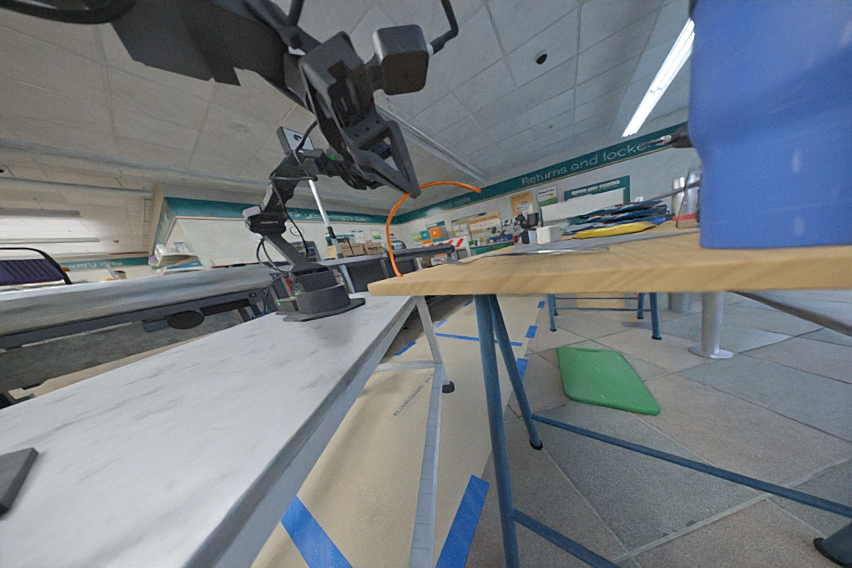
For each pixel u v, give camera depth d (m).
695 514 0.412
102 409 0.223
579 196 4.209
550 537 0.309
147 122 2.166
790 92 0.075
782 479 0.442
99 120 2.052
